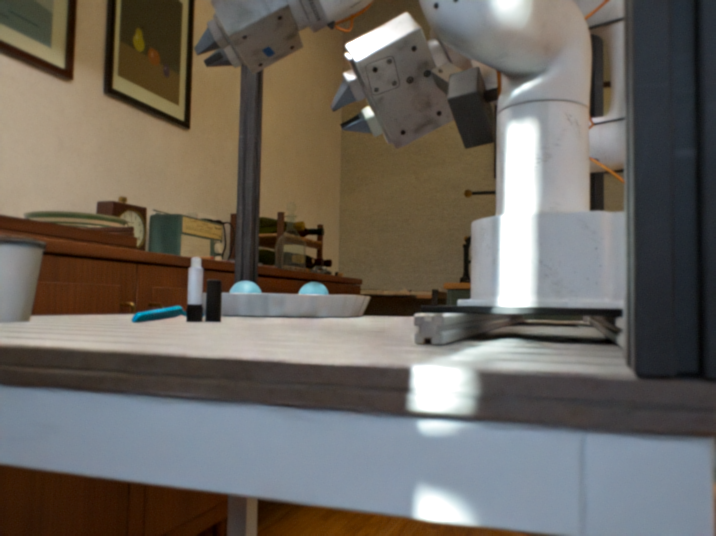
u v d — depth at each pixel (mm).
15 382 346
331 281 2463
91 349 336
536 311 472
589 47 549
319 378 293
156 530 1443
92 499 1253
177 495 1519
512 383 265
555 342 474
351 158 3874
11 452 356
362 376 286
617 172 3340
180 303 1532
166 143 2259
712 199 242
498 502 270
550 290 495
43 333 478
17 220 1117
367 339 469
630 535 253
